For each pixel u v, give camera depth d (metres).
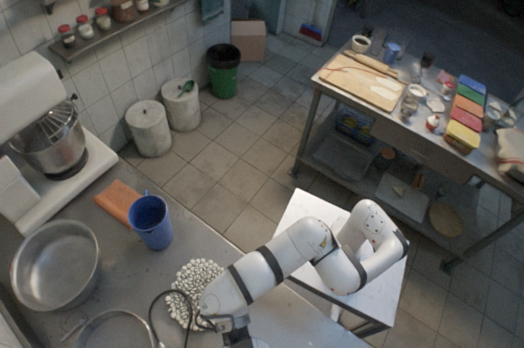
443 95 1.569
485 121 1.395
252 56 3.063
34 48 1.306
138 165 2.153
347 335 0.783
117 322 0.750
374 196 1.890
